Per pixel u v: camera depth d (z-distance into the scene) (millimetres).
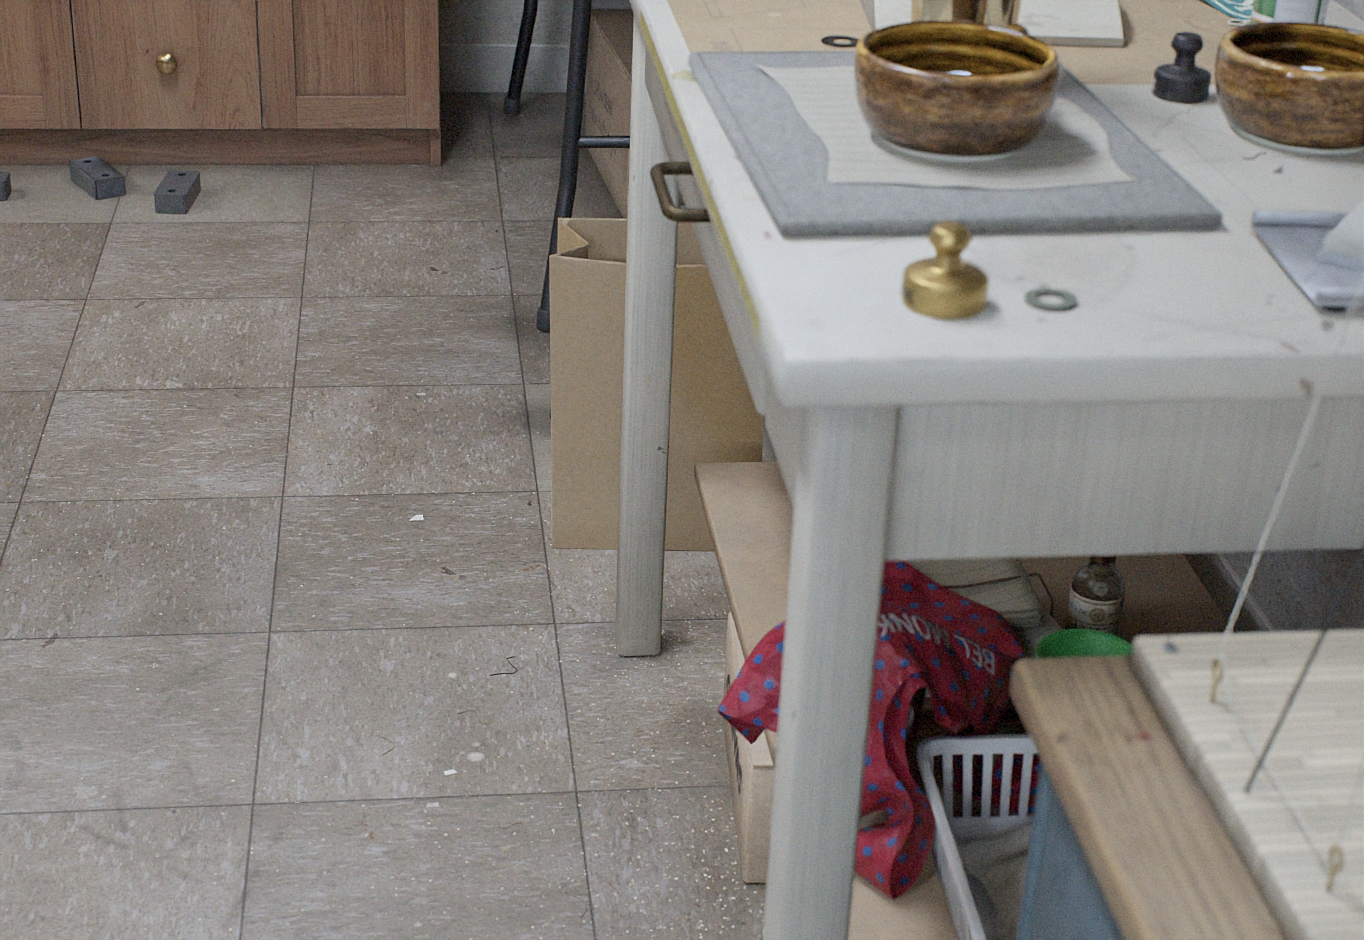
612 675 2207
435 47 3476
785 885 1258
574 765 2062
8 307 2991
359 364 2867
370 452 2637
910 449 1149
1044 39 1604
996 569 1797
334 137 3557
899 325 1118
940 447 1150
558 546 2439
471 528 2475
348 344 2924
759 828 1880
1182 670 1090
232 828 1952
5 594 2303
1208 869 976
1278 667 1096
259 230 3293
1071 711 1088
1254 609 1998
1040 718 1087
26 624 2251
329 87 3493
